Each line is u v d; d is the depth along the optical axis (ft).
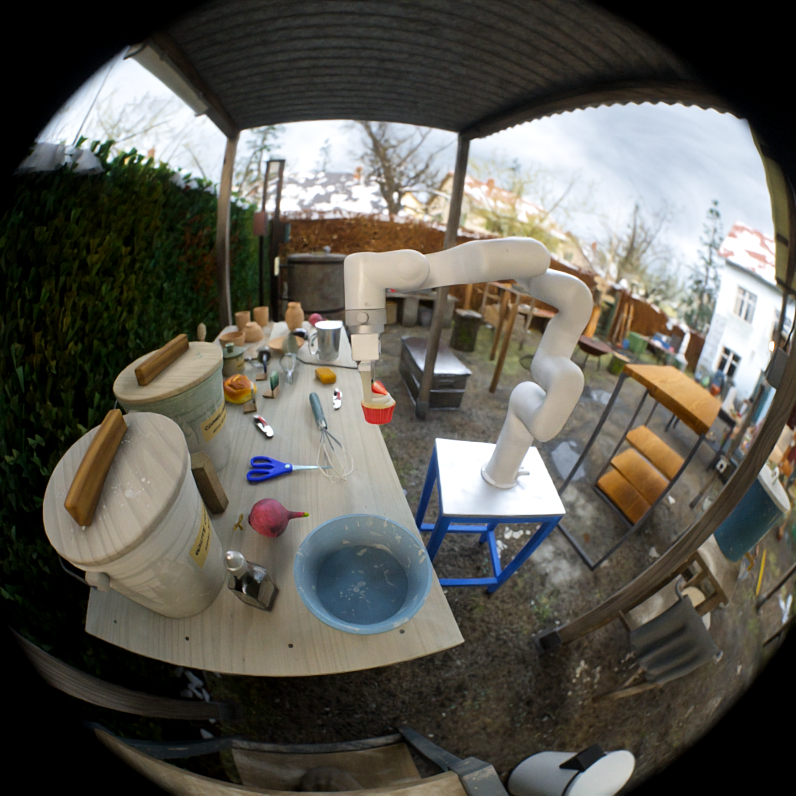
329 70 1.511
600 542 4.147
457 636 1.084
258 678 1.933
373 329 1.586
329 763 0.889
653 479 4.555
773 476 0.727
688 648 0.695
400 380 8.825
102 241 1.249
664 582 1.447
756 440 0.701
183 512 0.804
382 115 3.117
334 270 7.097
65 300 0.946
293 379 3.096
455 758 0.559
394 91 2.194
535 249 1.433
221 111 1.689
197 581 0.872
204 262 4.107
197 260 3.728
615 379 12.512
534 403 2.013
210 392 1.524
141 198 1.618
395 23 0.664
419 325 14.362
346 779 0.660
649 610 1.723
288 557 1.374
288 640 0.960
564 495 5.256
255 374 3.102
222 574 1.122
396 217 12.556
